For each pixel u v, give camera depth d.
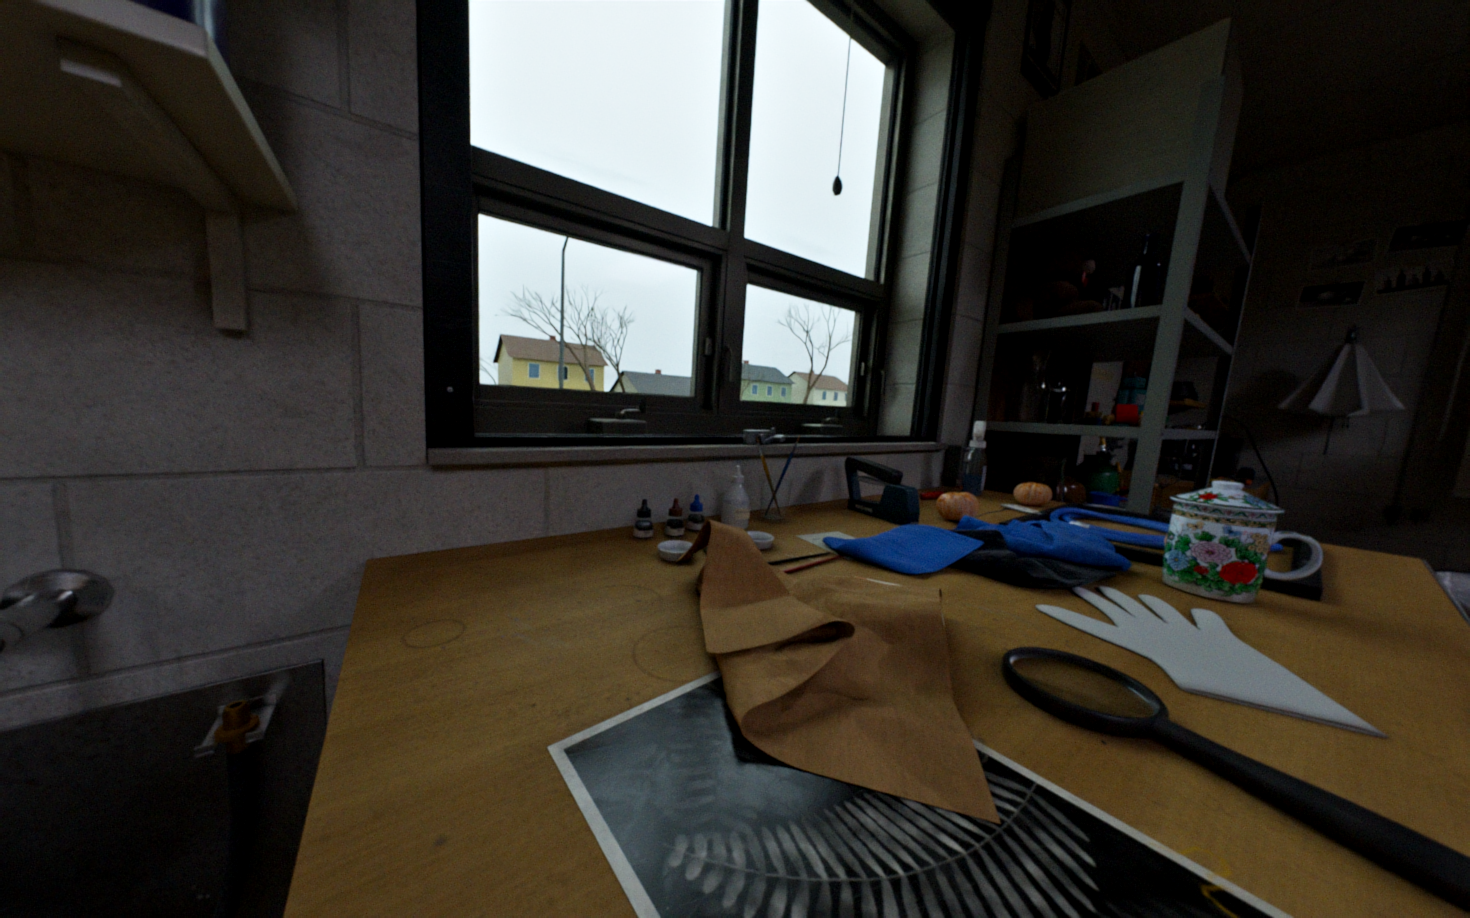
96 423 0.371
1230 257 1.290
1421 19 1.372
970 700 0.286
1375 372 1.844
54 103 0.270
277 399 0.432
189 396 0.398
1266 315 2.207
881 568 0.529
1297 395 1.998
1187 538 0.488
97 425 0.371
